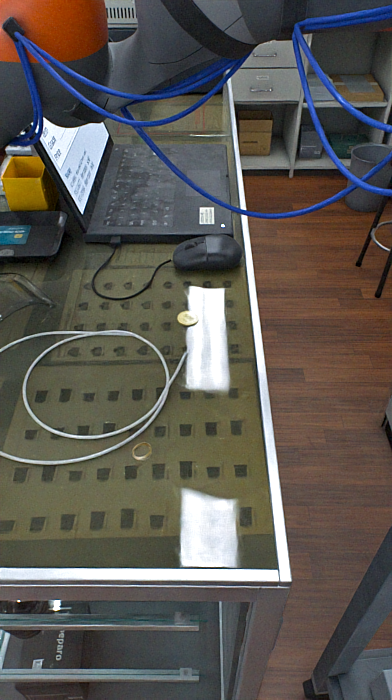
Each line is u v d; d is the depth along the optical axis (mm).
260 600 433
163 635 945
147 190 845
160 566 417
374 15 376
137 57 494
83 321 637
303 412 1698
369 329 1994
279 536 432
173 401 542
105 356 592
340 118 3128
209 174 886
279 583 410
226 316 642
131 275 707
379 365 1853
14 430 516
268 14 390
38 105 475
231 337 614
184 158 934
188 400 543
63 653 836
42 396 549
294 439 1619
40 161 821
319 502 1462
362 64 2923
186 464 486
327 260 2335
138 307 656
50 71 432
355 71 2948
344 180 2906
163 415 529
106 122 1112
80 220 737
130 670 708
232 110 1154
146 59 479
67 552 426
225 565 417
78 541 432
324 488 1494
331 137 2961
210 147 969
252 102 2672
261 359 584
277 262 2327
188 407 536
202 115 1139
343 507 1450
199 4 385
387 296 2142
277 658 1181
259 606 443
